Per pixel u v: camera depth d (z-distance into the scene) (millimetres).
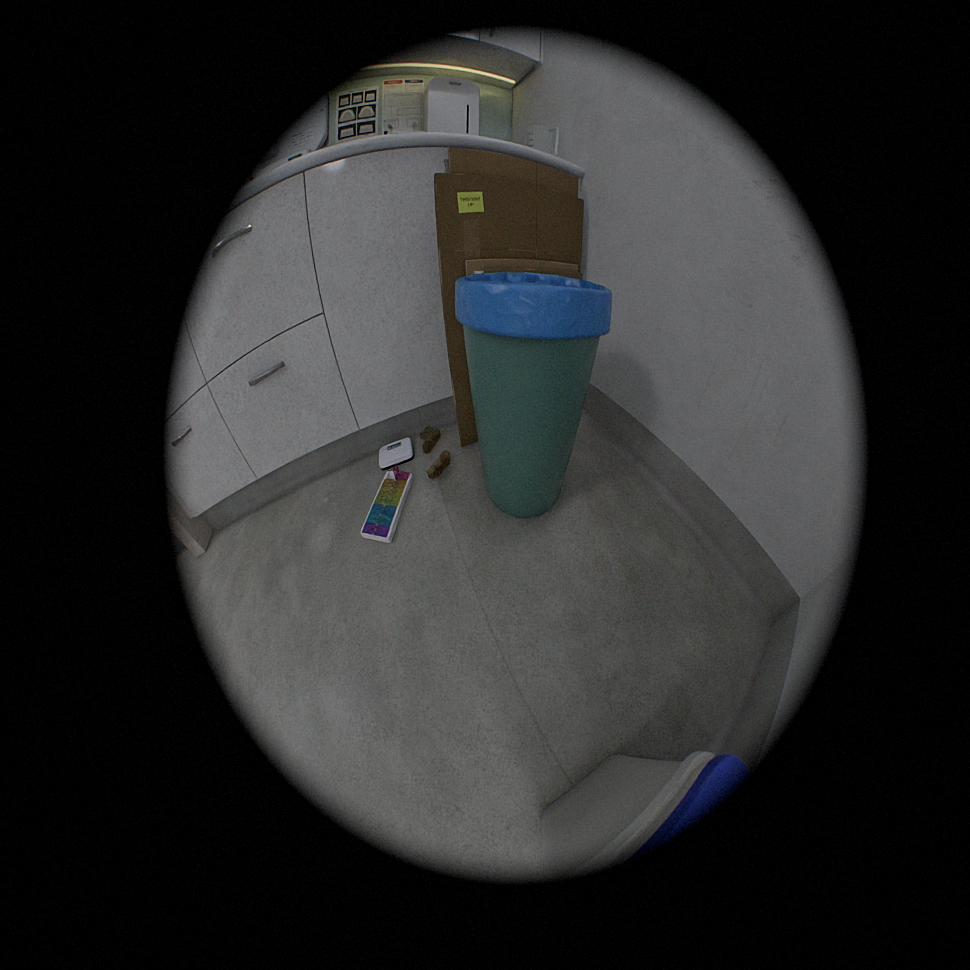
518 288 271
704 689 282
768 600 337
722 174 201
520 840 135
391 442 821
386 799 155
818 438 203
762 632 312
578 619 443
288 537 495
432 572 507
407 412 809
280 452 511
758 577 376
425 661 368
